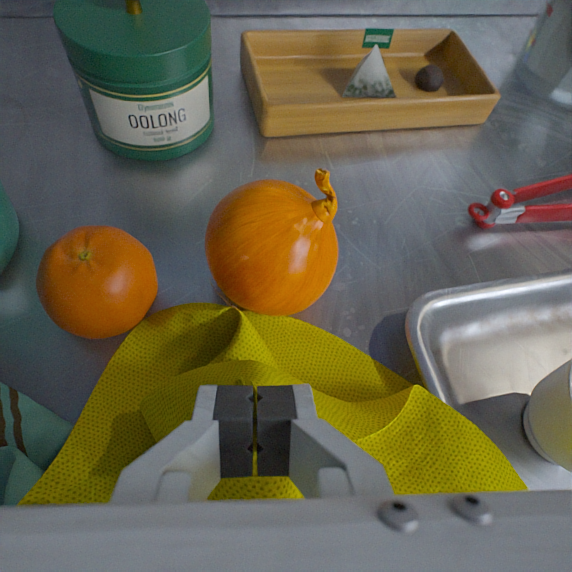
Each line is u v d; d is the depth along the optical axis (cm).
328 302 27.3
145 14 26.2
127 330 23.0
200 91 28.9
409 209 32.0
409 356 26.1
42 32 37.3
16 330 24.0
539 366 26.7
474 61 37.8
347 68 38.9
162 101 27.2
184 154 31.9
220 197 30.4
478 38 45.5
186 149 31.6
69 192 29.1
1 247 24.4
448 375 25.6
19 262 26.1
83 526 6.0
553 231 32.8
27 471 17.7
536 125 39.2
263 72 37.1
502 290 26.7
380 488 7.7
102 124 29.2
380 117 34.6
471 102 35.4
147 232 28.2
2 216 24.1
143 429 21.7
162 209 29.3
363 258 29.3
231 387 10.9
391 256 29.7
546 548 5.8
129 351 24.0
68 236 21.7
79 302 20.3
